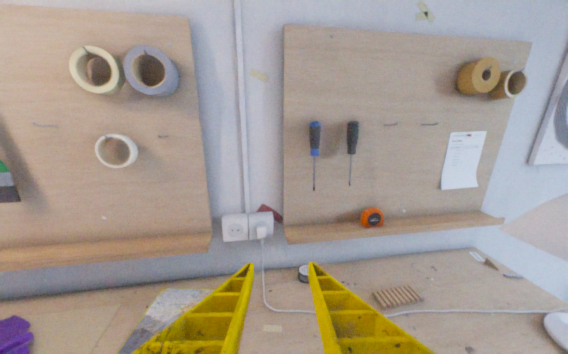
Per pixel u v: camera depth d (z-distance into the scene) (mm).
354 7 626
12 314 653
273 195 762
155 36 544
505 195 943
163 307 677
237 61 611
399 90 691
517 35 732
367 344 75
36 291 725
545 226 394
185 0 557
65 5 522
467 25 695
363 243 893
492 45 696
